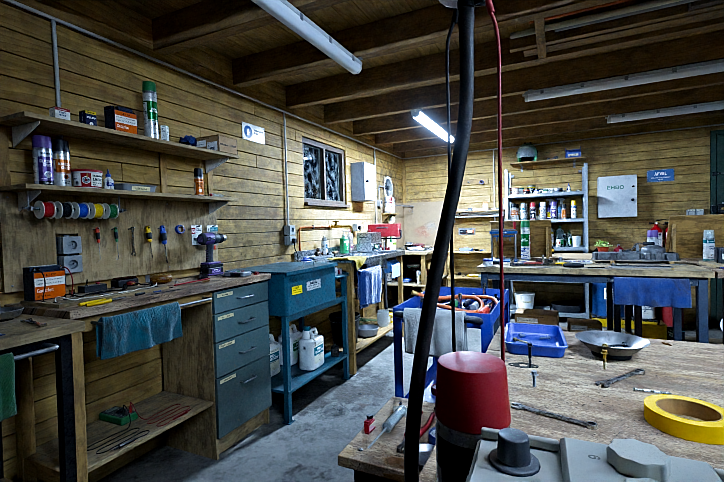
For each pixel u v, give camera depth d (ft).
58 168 5.532
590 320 10.626
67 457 4.398
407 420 1.207
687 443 1.896
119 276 6.596
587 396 2.409
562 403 2.324
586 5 6.189
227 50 8.604
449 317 3.993
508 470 0.778
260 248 9.828
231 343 7.021
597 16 6.758
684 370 2.785
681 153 14.434
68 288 5.993
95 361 6.331
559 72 9.745
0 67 5.324
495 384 1.061
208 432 6.851
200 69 8.255
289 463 6.633
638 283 7.272
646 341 3.048
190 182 7.984
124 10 6.839
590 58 9.461
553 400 2.365
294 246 10.691
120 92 6.743
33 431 5.384
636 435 1.970
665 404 2.176
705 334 7.109
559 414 2.194
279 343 9.472
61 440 4.394
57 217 5.507
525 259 9.770
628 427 2.046
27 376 5.326
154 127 6.623
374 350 12.427
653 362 2.948
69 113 5.582
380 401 8.836
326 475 6.286
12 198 5.341
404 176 18.886
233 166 9.046
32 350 4.116
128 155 6.849
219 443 6.976
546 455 0.836
